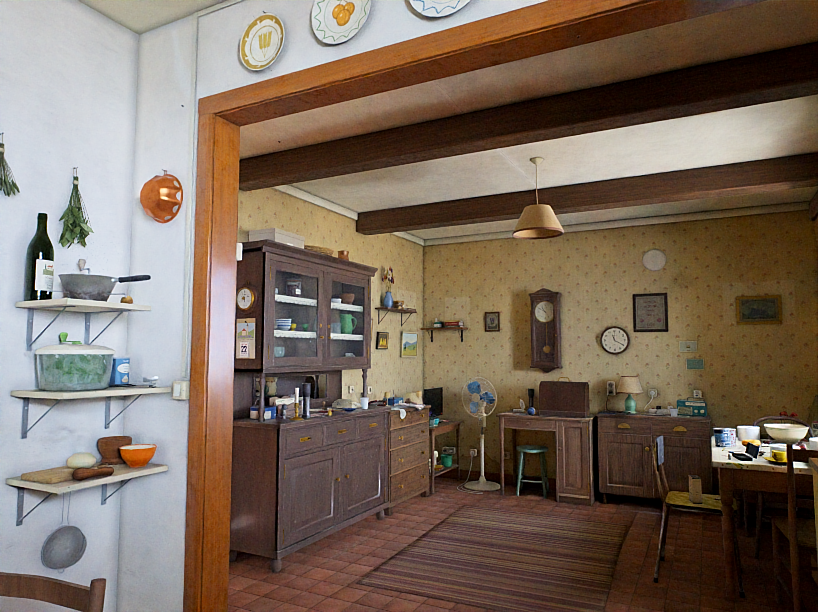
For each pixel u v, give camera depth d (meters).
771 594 3.208
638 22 1.520
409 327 6.178
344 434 4.177
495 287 6.113
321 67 1.884
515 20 1.583
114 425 2.198
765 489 3.087
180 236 2.156
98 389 1.940
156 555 2.096
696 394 5.098
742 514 4.686
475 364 6.156
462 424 6.176
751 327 5.010
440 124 3.167
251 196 4.085
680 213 5.307
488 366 6.087
